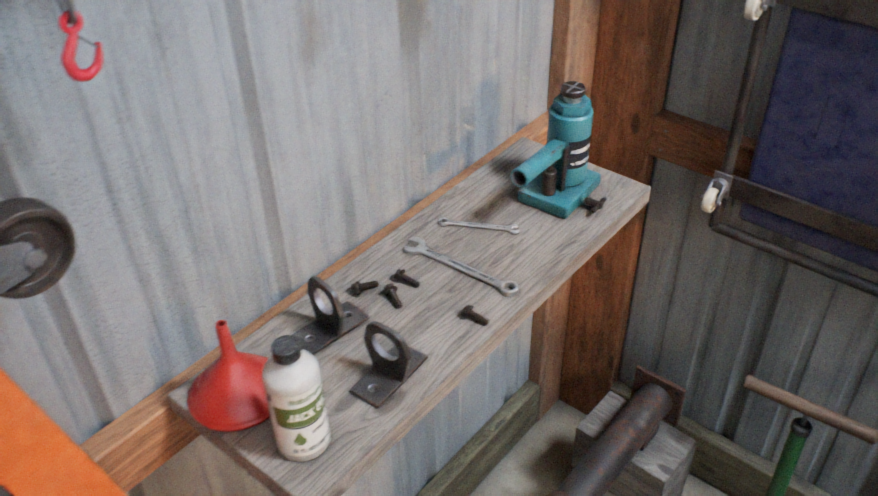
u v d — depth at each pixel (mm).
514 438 2080
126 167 907
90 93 839
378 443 972
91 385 1003
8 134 789
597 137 1696
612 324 1945
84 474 842
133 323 1003
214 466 1236
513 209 1324
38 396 935
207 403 995
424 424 1778
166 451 1081
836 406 1690
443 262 1219
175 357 1082
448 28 1266
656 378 1769
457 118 1385
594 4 1518
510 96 1488
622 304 1891
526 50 1487
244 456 961
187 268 1037
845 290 1543
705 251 1710
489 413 1990
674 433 1786
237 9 949
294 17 1017
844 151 1306
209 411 993
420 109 1295
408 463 1749
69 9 675
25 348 897
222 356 986
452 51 1301
